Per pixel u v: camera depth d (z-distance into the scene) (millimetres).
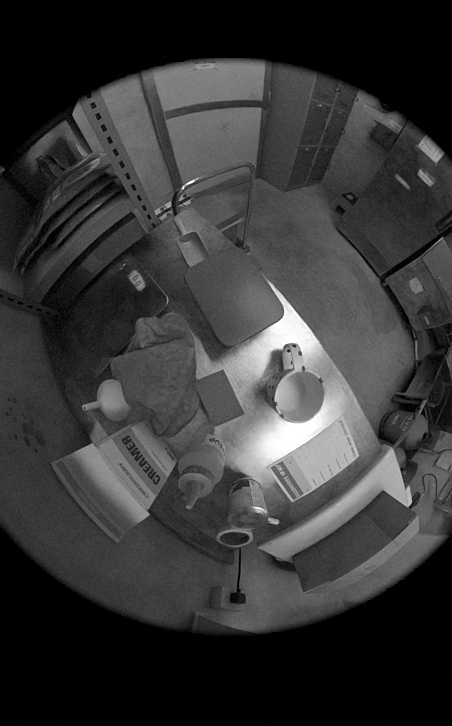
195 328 376
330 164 1092
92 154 203
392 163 338
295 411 333
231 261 299
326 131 571
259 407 356
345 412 351
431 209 348
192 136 648
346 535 248
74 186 173
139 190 280
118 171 198
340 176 1145
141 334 311
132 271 371
